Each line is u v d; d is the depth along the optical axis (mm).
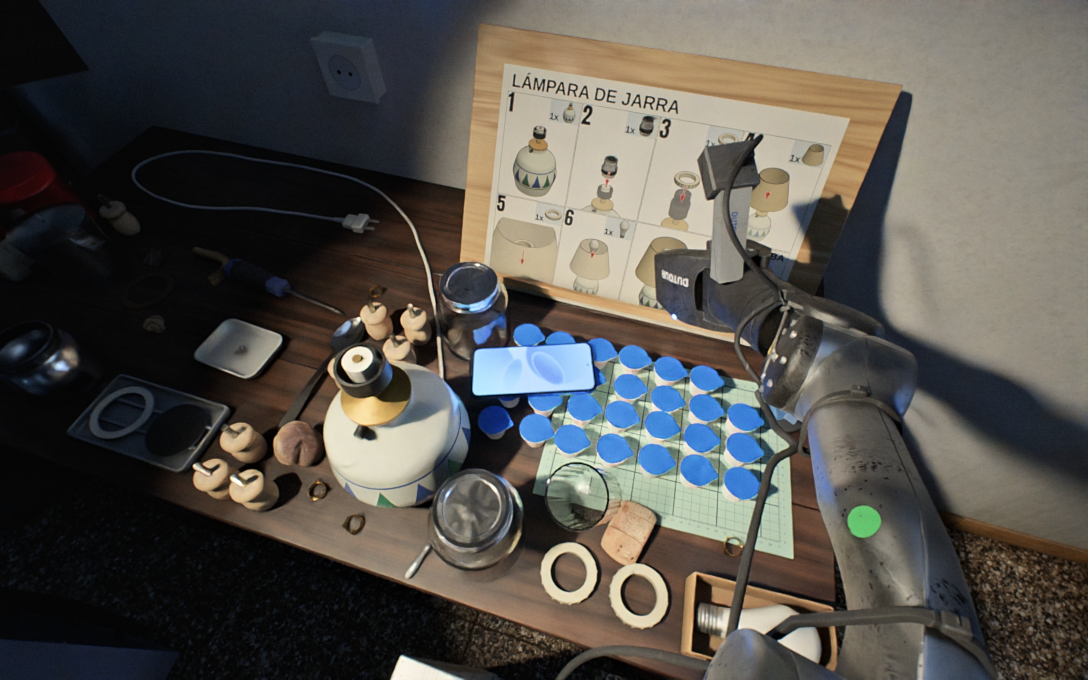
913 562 161
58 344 620
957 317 817
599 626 507
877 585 165
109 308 740
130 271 783
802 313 365
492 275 629
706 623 483
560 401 619
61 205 705
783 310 372
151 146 973
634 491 585
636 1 587
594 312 745
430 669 481
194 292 759
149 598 1261
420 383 511
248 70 835
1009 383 898
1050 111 557
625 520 551
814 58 582
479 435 627
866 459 200
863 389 246
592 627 506
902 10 524
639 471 599
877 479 187
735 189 426
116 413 637
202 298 752
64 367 623
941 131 605
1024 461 1063
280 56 794
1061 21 495
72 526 1361
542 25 639
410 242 825
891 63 564
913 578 158
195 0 759
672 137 628
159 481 590
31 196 748
